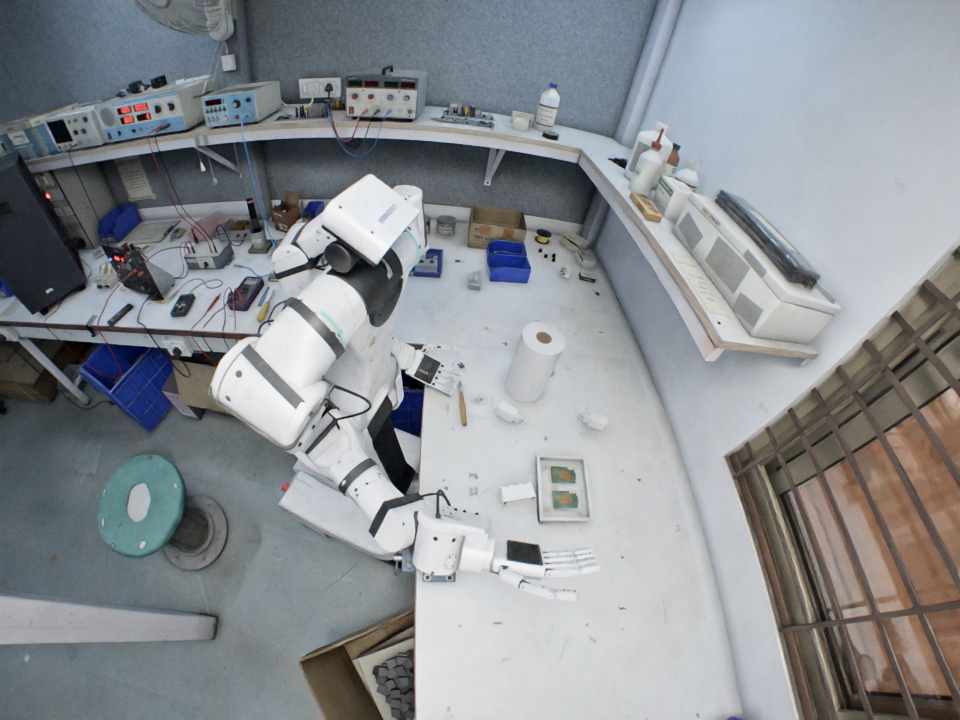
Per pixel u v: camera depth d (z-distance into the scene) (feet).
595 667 2.039
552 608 2.336
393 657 3.100
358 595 4.255
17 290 2.610
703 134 2.989
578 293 4.956
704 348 1.877
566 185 5.355
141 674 2.663
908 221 1.173
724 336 1.744
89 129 2.624
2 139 2.301
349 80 3.032
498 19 3.381
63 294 3.239
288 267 2.300
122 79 3.011
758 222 1.843
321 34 3.315
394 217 1.441
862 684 1.051
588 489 2.968
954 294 1.019
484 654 2.058
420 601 2.259
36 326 3.058
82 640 1.477
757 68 2.085
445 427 3.271
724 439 2.798
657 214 2.572
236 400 1.253
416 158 4.921
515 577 1.465
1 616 0.963
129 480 3.137
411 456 3.972
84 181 3.653
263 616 3.738
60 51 2.396
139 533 2.804
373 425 2.757
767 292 1.649
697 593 2.457
